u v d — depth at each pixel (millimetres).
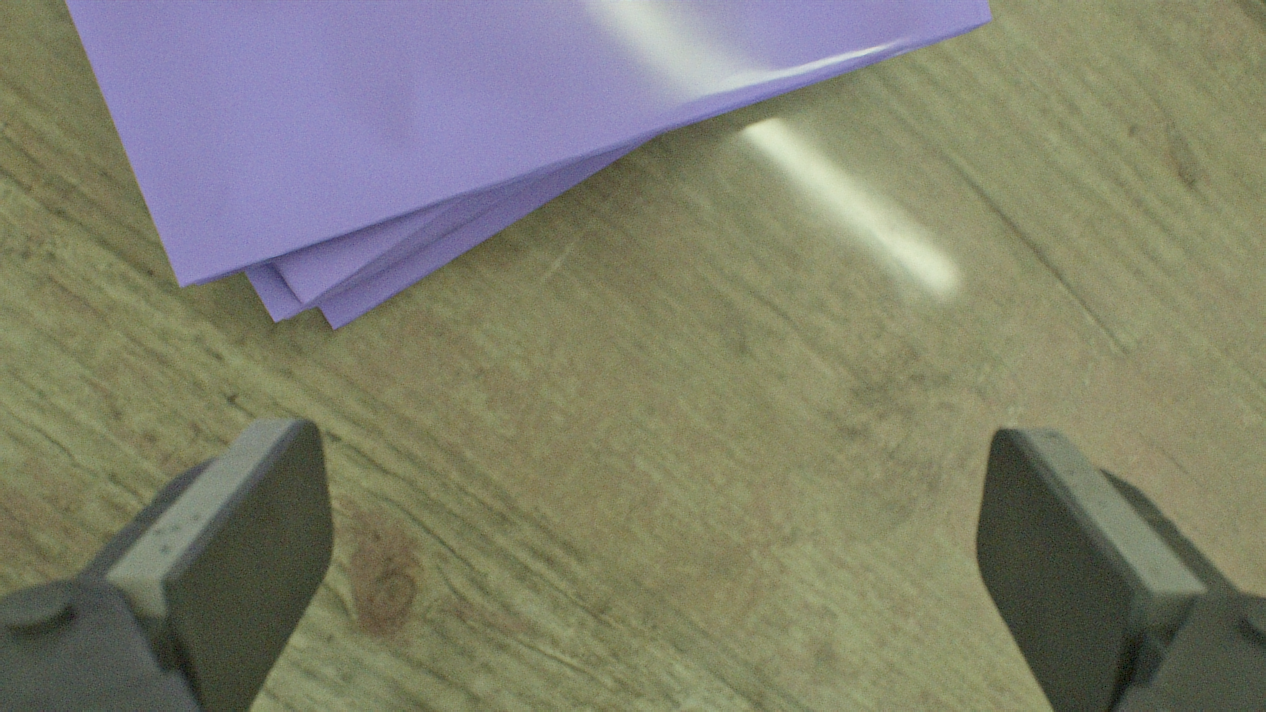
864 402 245
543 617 241
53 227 219
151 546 89
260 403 228
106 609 79
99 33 173
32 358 221
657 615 245
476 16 180
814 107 236
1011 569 112
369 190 181
